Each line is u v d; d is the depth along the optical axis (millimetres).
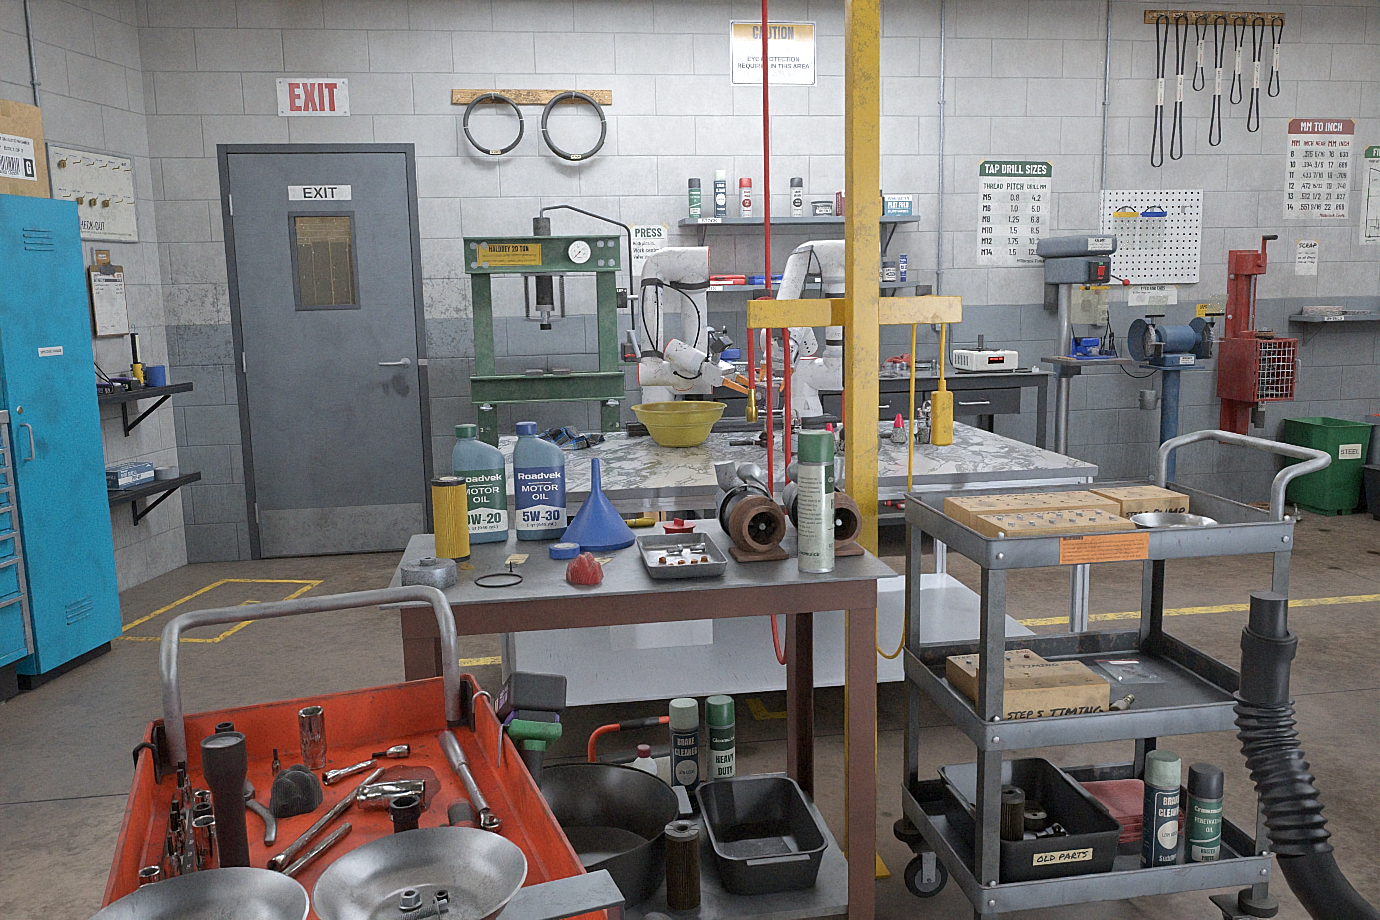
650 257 3753
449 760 1432
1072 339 5813
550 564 2021
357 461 5681
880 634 3549
